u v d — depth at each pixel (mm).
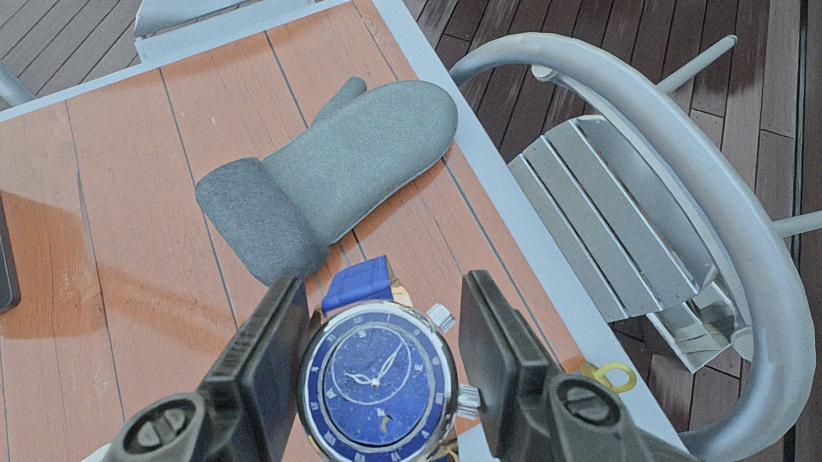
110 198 334
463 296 91
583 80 262
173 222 326
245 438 56
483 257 313
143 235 322
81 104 369
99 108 368
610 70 242
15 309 300
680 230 482
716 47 606
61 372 284
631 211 534
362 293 90
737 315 258
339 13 409
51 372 284
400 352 78
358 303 82
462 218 325
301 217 276
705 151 209
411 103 314
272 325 68
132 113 365
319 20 406
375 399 75
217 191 263
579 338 293
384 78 378
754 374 223
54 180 340
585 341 292
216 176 268
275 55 389
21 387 280
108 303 302
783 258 195
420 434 72
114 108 367
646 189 507
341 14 409
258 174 276
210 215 262
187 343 291
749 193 201
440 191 334
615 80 239
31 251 317
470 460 265
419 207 329
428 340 78
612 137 525
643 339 971
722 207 207
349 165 286
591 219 592
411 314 79
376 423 73
